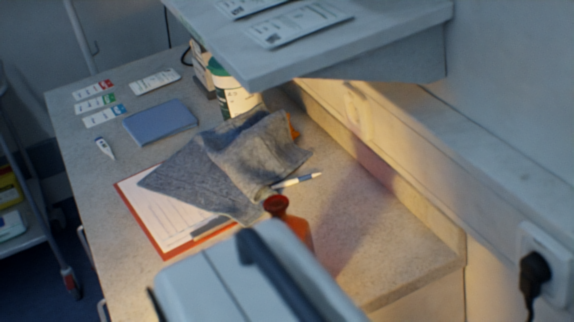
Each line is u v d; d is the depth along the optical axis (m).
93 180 1.483
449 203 0.954
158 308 0.571
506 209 0.819
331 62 0.827
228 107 1.486
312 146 1.438
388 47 0.885
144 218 1.326
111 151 1.562
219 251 0.599
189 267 0.589
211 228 1.247
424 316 1.144
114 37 2.680
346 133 1.362
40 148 2.739
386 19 0.858
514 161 0.839
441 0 0.876
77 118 1.744
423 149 0.967
